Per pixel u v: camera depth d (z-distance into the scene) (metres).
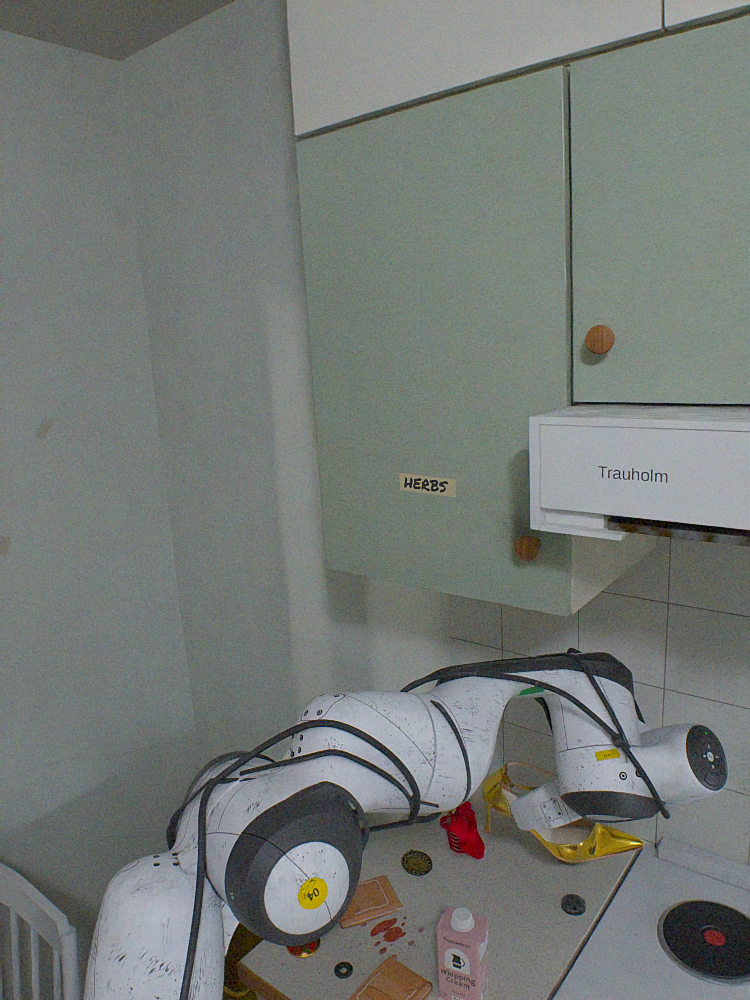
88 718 1.802
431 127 0.839
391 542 1.008
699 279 0.692
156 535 1.919
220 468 1.765
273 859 0.506
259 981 0.995
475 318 0.855
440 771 0.627
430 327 0.897
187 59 1.557
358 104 0.895
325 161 0.946
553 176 0.761
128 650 1.880
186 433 1.823
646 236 0.714
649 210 0.707
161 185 1.694
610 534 0.688
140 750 1.936
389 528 1.005
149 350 1.850
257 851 0.511
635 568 1.147
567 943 1.026
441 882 1.165
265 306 1.557
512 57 0.760
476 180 0.817
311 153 0.958
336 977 0.993
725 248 0.671
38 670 1.686
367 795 0.603
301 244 1.458
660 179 0.694
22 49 1.516
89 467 1.747
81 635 1.769
